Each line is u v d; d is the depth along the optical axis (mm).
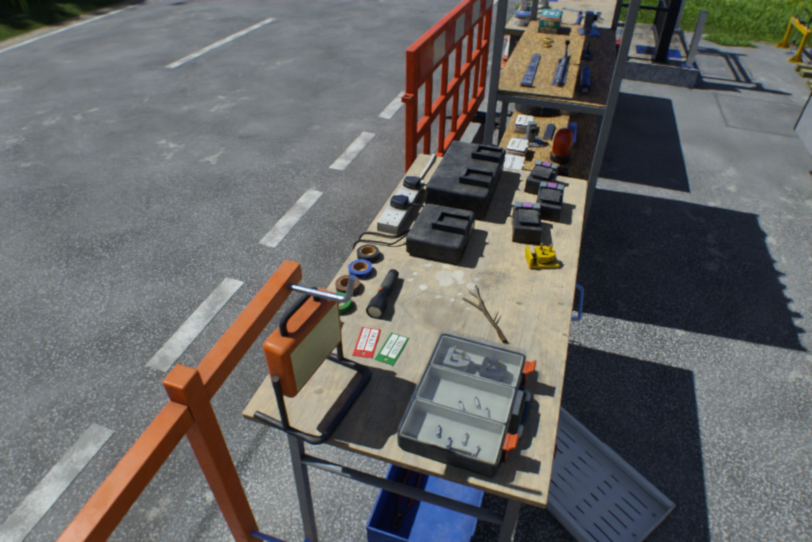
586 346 2280
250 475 1788
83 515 480
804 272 2703
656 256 2796
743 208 3198
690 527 1654
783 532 1633
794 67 5552
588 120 2839
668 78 4895
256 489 1749
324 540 1620
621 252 2820
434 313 1272
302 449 1239
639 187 3375
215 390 630
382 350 1173
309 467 1817
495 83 1939
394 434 1007
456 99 3323
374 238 1511
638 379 2137
